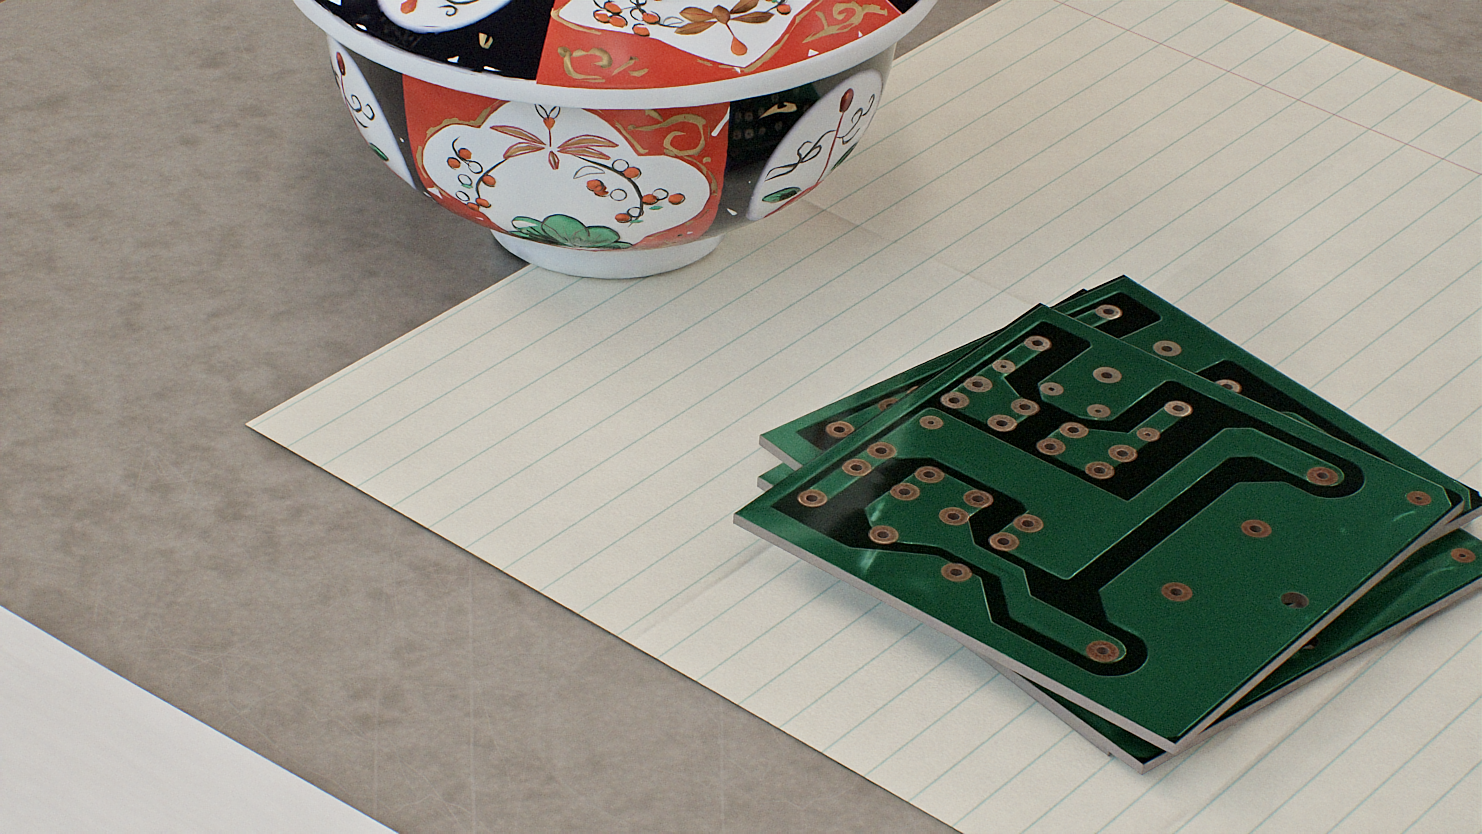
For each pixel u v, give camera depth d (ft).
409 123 1.921
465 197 1.937
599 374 1.960
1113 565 1.778
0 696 1.703
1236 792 1.690
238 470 1.877
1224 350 1.955
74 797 1.648
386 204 2.102
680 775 1.686
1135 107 2.230
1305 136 2.208
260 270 2.037
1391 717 1.741
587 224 1.925
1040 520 1.806
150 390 1.934
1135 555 1.785
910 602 1.746
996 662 1.746
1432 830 1.674
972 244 2.088
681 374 1.963
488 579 1.807
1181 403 1.899
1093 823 1.668
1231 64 2.281
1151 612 1.747
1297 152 2.192
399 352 1.970
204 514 1.844
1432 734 1.732
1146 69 2.271
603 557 1.822
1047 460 1.851
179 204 2.097
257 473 1.875
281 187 2.115
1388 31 2.332
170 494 1.857
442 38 1.857
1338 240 2.108
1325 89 2.258
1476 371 1.998
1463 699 1.755
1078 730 1.719
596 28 1.849
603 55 1.841
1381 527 1.813
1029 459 1.850
